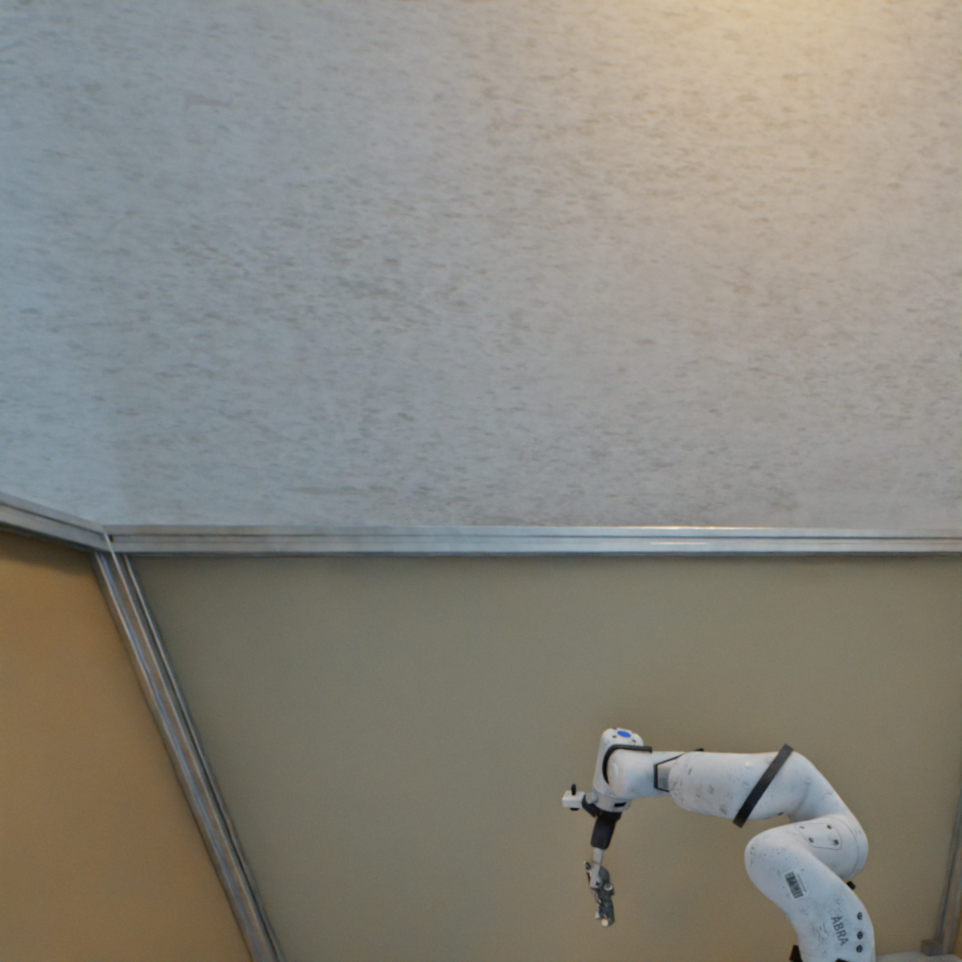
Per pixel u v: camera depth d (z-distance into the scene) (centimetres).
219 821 105.1
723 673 113.9
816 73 87.5
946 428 109.8
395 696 105.1
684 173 89.5
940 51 88.8
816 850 58.7
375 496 99.3
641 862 127.3
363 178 84.0
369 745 107.7
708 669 113.1
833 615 113.2
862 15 85.8
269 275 86.4
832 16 85.3
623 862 126.5
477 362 94.4
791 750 67.4
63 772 79.3
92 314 84.9
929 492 113.8
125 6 74.4
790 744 122.4
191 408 90.9
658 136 87.4
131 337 86.6
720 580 107.0
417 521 101.7
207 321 87.2
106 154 79.1
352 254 87.0
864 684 119.9
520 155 85.7
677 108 86.5
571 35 81.8
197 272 85.0
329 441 95.3
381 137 82.7
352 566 96.0
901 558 111.1
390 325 90.8
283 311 88.2
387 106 81.6
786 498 110.0
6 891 70.4
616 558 102.5
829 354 102.0
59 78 75.8
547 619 104.4
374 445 96.5
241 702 101.1
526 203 87.9
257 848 111.6
